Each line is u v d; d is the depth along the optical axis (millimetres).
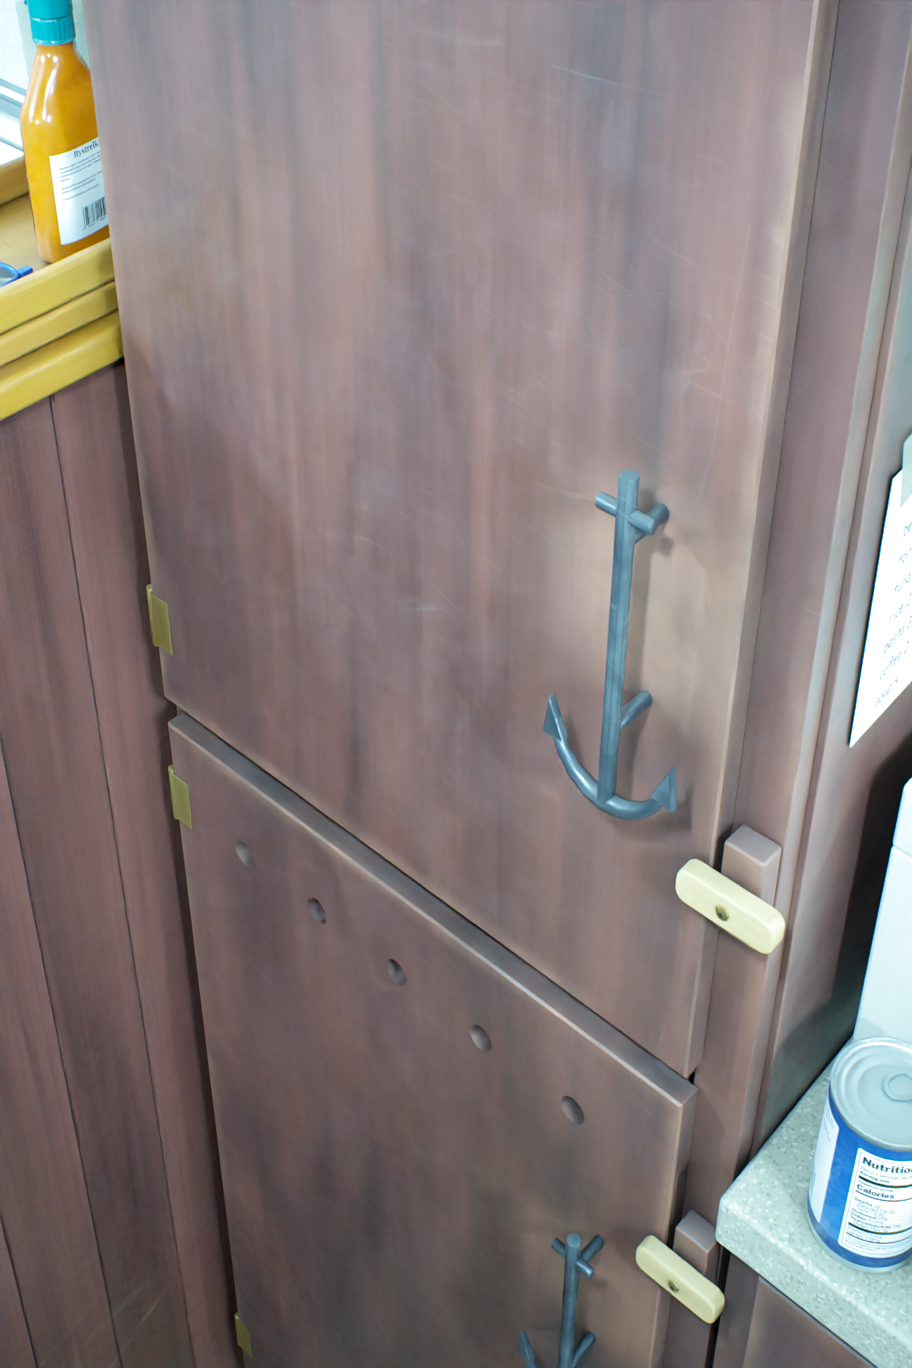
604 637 933
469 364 918
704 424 817
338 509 1062
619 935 1039
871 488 816
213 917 1441
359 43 875
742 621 856
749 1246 1062
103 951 1441
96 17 1026
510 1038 1180
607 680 887
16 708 1252
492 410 921
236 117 971
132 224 1092
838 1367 1066
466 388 928
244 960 1433
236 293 1043
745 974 1000
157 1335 1751
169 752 1409
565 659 965
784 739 895
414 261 915
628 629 917
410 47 851
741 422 800
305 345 1015
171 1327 1767
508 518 949
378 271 940
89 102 1151
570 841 1034
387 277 936
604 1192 1177
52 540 1217
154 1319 1735
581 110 790
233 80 960
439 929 1187
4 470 1158
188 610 1250
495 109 828
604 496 837
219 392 1101
